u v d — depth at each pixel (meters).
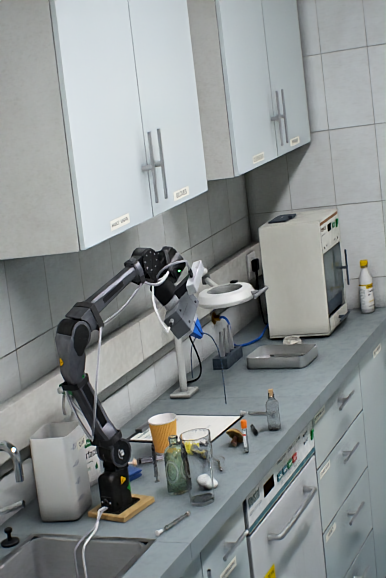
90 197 2.867
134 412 3.694
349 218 4.478
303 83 4.414
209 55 3.730
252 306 4.662
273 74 4.111
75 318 2.813
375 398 4.226
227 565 2.914
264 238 4.224
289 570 3.321
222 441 3.312
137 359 3.633
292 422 3.360
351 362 3.893
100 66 2.939
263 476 3.108
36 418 3.082
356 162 4.422
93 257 3.491
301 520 3.431
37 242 2.892
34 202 2.873
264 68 4.030
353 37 4.331
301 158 4.520
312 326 4.205
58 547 2.830
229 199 4.487
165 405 3.750
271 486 3.211
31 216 2.885
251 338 4.380
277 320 4.263
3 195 2.912
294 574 3.359
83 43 2.862
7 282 3.059
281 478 3.287
